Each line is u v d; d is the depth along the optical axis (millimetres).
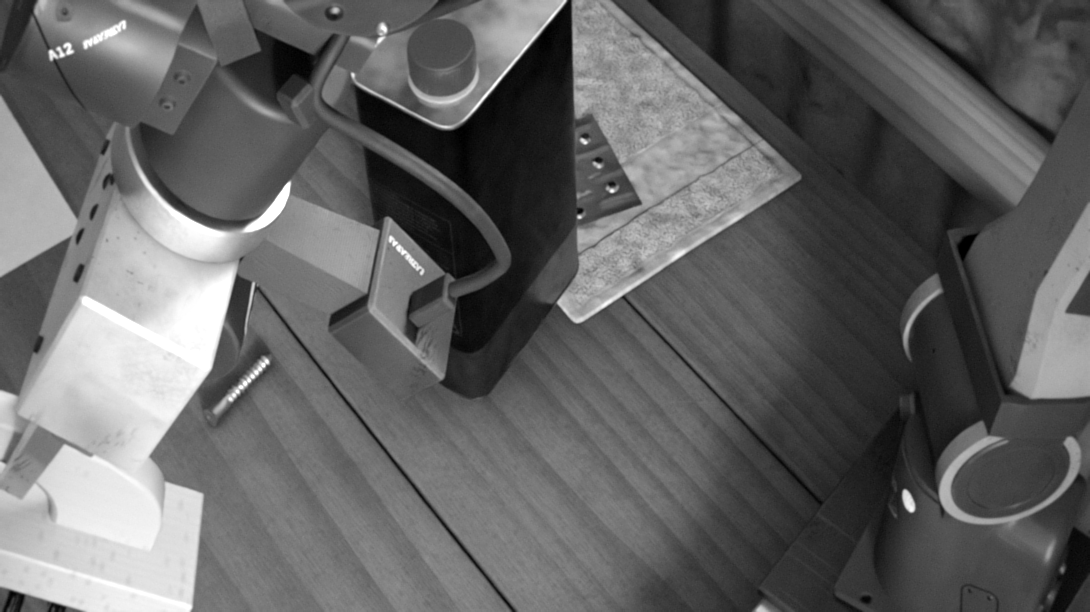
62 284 589
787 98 1191
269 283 596
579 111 1037
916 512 726
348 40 512
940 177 1088
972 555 727
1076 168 604
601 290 952
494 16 802
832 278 962
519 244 870
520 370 923
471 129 771
